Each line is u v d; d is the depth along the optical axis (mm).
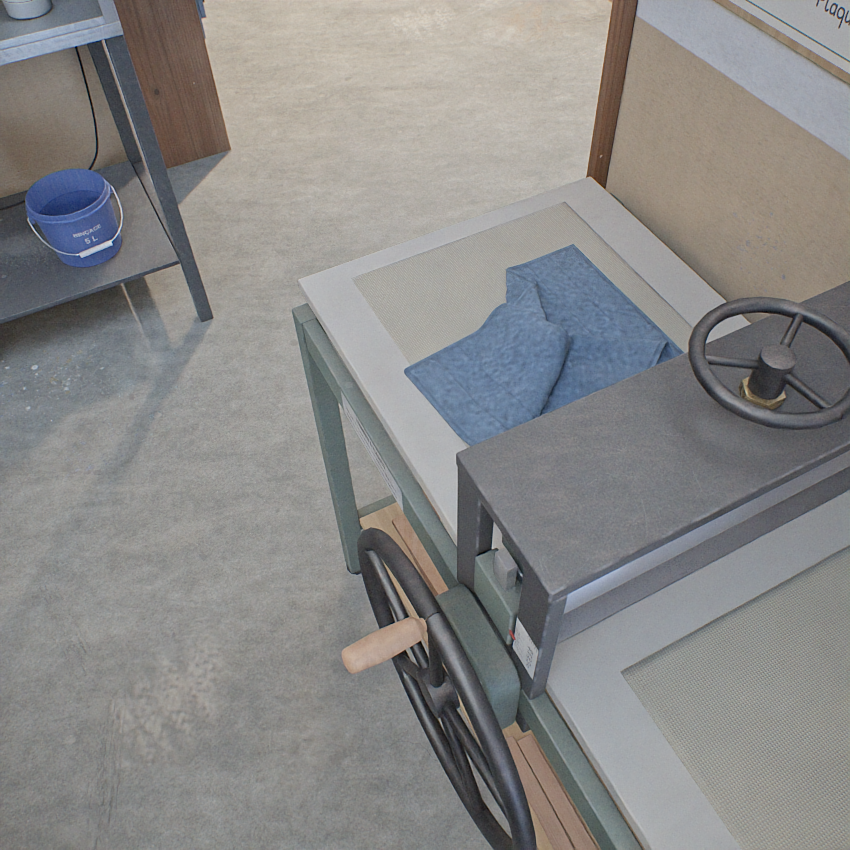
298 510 2040
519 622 815
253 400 2265
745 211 1210
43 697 1762
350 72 3330
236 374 2326
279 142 3034
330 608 1874
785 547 979
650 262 1298
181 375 2328
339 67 3356
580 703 870
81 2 1813
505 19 3573
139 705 1747
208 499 2066
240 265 2614
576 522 736
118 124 2521
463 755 1013
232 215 2773
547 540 725
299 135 3059
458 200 2794
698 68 1186
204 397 2276
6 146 2488
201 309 2420
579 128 3042
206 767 1665
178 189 2871
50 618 1876
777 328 878
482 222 1369
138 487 2094
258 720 1721
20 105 2424
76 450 2172
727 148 1194
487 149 2974
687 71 1208
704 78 1183
